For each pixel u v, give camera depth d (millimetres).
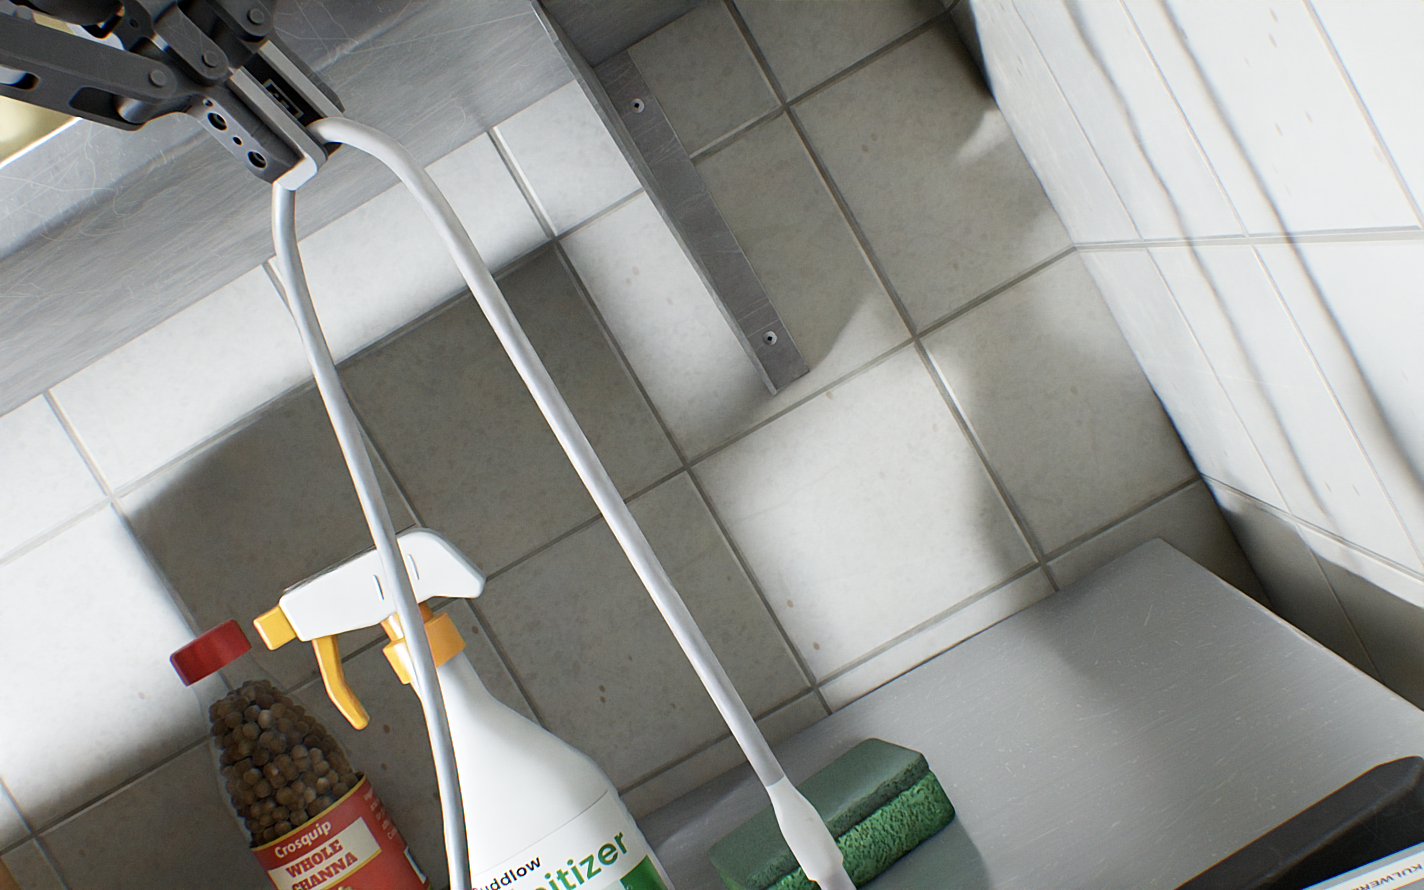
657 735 925
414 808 934
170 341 906
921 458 903
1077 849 580
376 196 888
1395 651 704
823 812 661
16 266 590
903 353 897
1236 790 558
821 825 480
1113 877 547
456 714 698
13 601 926
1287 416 664
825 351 898
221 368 907
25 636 928
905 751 677
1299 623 862
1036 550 908
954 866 623
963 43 876
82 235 600
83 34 467
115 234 628
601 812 700
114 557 922
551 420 468
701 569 914
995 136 882
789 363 895
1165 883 524
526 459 909
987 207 886
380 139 465
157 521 919
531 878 691
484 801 694
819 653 918
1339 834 444
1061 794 632
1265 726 592
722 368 900
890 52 878
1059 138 782
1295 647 644
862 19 876
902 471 904
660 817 887
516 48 710
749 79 882
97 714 933
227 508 917
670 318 898
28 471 917
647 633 919
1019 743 706
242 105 472
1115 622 786
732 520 910
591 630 919
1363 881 405
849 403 901
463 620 921
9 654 930
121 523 919
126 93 445
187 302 880
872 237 890
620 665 921
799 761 848
